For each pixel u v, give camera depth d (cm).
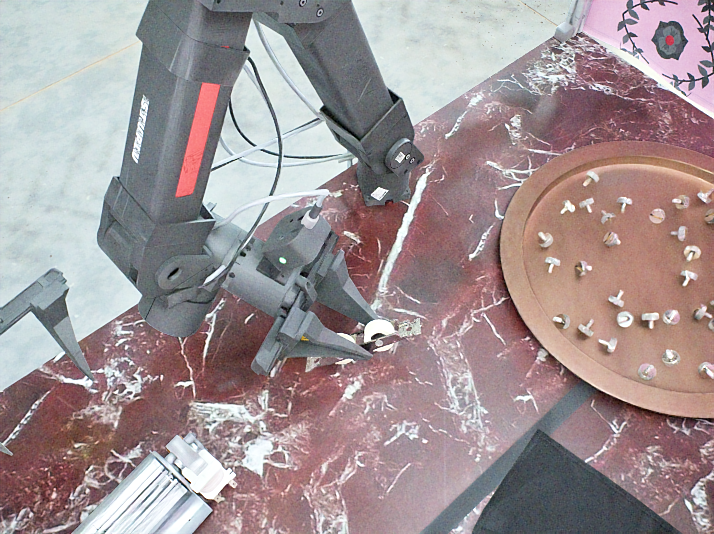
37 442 63.2
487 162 80.8
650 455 62.1
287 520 59.3
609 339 68.2
